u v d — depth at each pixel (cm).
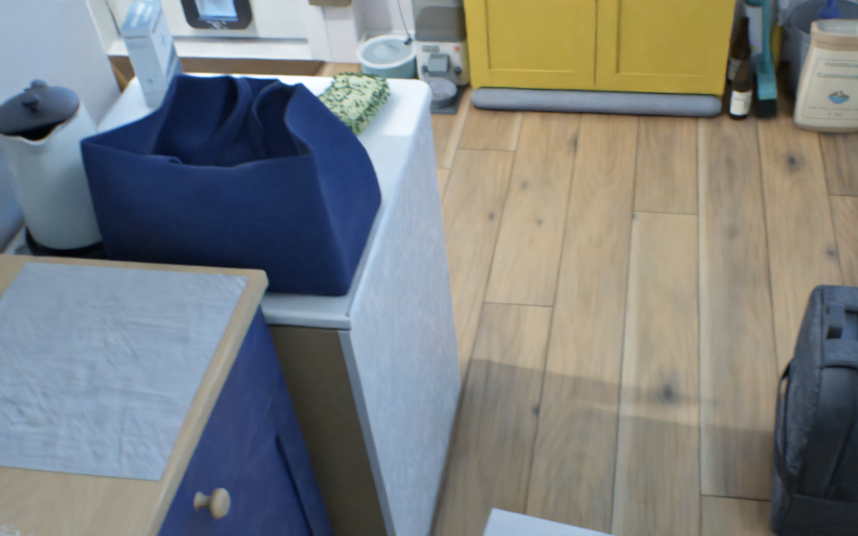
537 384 222.9
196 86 139.3
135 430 102.8
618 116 298.2
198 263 126.3
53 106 128.9
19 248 142.1
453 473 206.5
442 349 198.3
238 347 113.4
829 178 271.1
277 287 130.9
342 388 140.0
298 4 332.2
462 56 306.6
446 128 298.6
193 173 121.1
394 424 160.4
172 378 107.8
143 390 106.7
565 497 200.6
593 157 283.9
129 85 174.9
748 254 250.5
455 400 217.7
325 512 156.5
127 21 160.5
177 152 144.3
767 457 205.0
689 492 199.8
